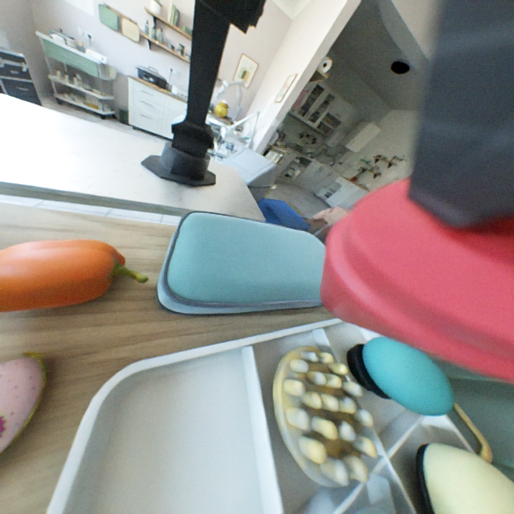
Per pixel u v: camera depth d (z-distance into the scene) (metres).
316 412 0.132
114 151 0.410
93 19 1.930
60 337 0.129
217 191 0.464
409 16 1.303
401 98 2.811
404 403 0.150
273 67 2.313
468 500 0.113
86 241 0.144
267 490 0.105
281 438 0.131
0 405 0.085
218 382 0.143
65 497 0.075
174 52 2.150
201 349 0.139
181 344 0.156
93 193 0.267
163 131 2.693
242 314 0.204
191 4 1.944
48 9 1.833
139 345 0.144
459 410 0.183
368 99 3.107
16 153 0.270
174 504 0.094
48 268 0.110
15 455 0.089
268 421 0.136
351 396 0.153
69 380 0.115
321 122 3.199
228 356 0.160
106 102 2.575
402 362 0.160
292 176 3.956
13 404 0.088
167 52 2.233
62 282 0.111
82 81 2.343
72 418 0.104
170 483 0.099
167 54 2.248
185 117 0.342
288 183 4.043
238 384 0.147
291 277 0.201
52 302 0.116
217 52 0.210
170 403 0.123
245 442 0.122
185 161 0.401
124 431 0.106
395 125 3.188
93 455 0.095
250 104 2.888
